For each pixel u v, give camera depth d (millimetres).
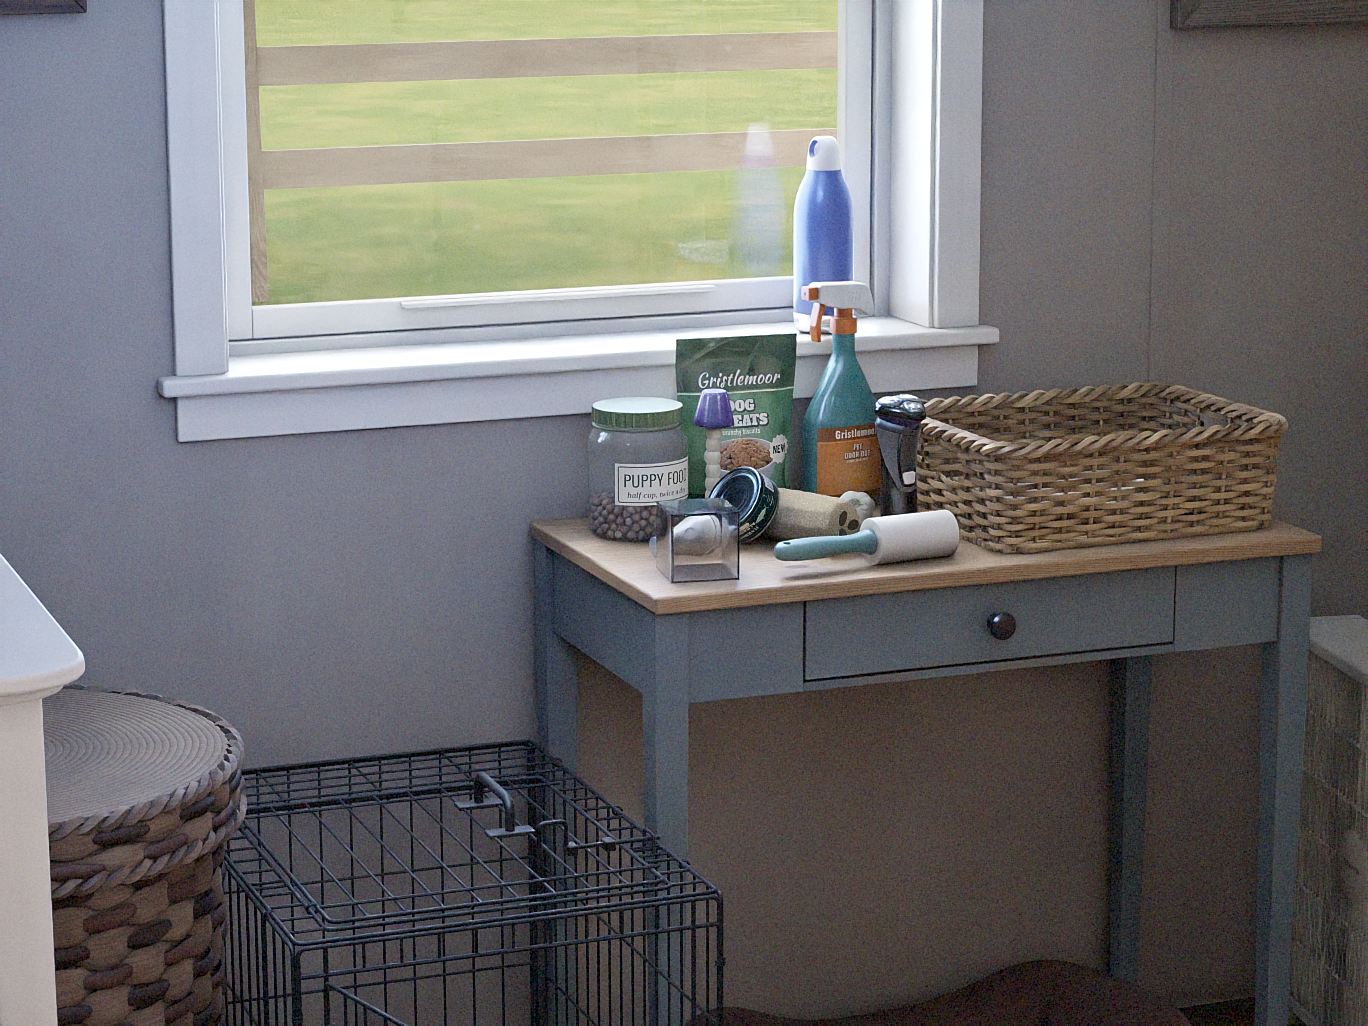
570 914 3247
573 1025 3935
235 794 3191
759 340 3827
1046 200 4013
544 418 3827
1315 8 4071
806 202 3910
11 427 3598
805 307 3934
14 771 1884
